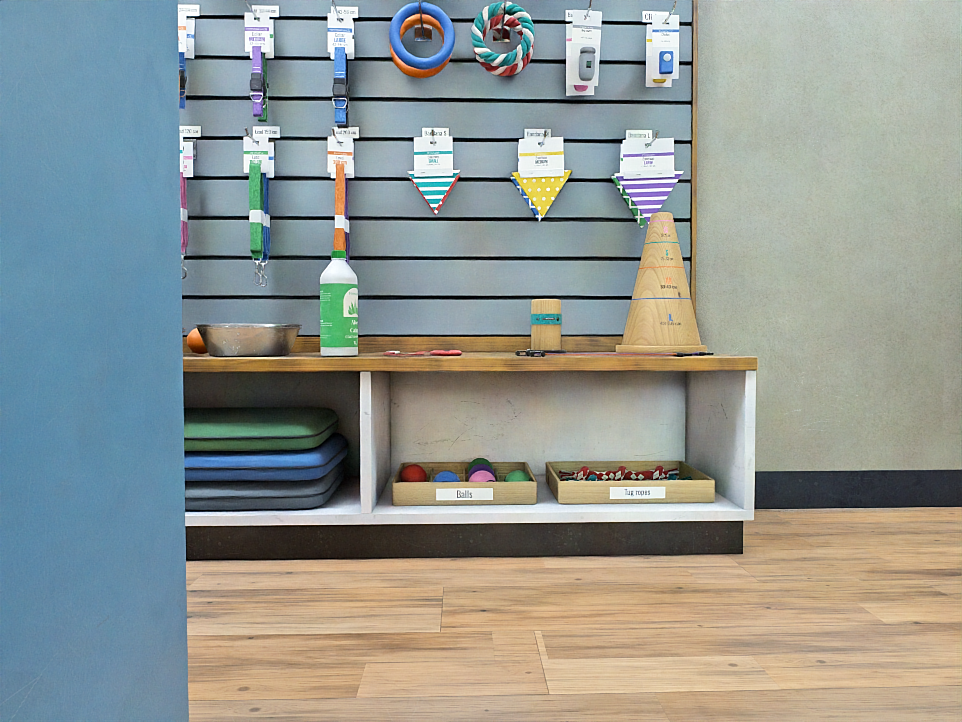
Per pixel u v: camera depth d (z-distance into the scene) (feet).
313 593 4.048
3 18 0.513
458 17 5.681
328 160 5.368
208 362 4.468
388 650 3.317
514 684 2.994
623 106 5.752
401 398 5.790
